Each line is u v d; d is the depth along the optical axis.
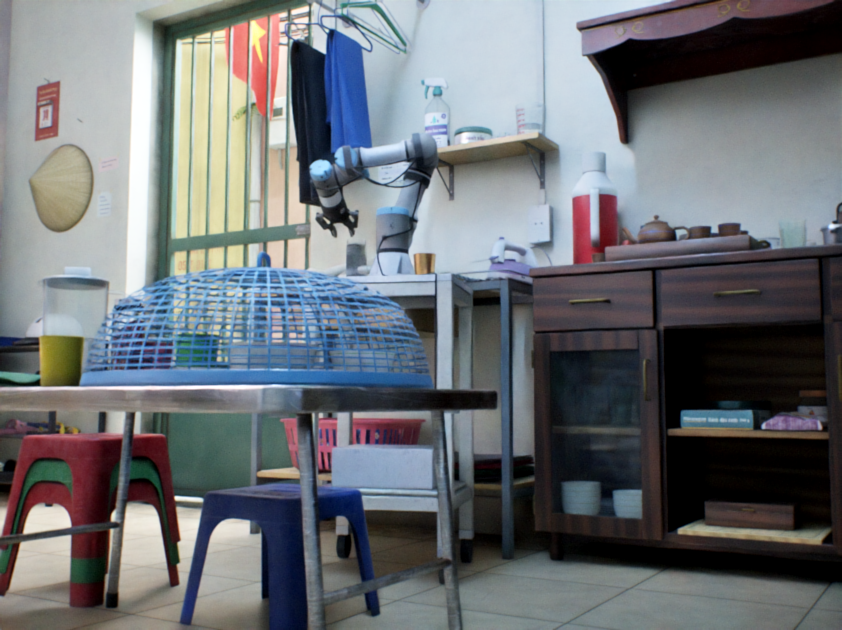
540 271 2.606
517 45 3.185
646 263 2.450
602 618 1.884
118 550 1.974
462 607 1.981
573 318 2.548
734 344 2.708
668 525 2.390
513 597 2.083
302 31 7.071
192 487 4.060
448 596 1.517
